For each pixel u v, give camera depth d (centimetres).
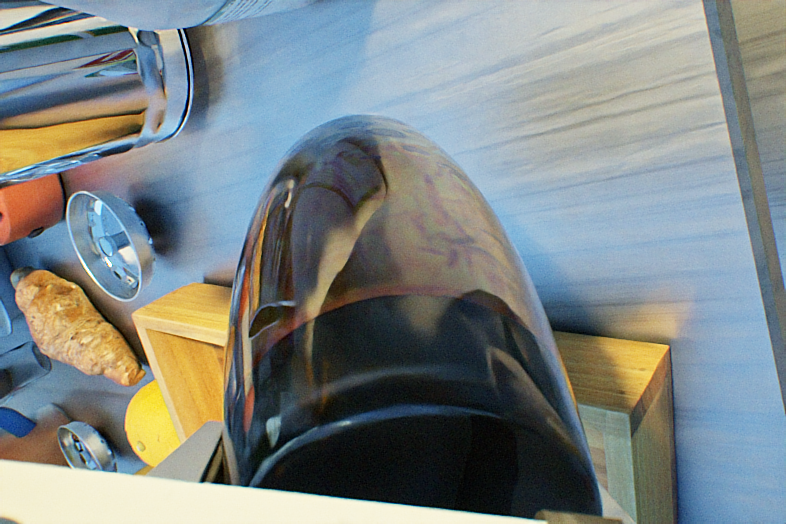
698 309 24.4
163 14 22.1
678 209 23.3
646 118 22.7
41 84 28.0
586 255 26.2
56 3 19.7
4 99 26.9
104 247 43.7
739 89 21.8
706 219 22.9
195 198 40.5
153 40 31.9
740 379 24.5
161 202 42.9
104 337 52.5
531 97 24.9
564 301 27.7
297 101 32.1
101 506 6.3
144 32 31.5
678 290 24.6
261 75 32.8
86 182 47.7
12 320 63.0
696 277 23.9
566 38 23.2
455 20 25.4
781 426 24.4
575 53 23.2
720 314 24.0
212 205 39.7
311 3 29.2
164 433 45.2
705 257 23.5
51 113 28.7
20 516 6.1
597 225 25.4
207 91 35.7
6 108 27.1
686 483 27.8
